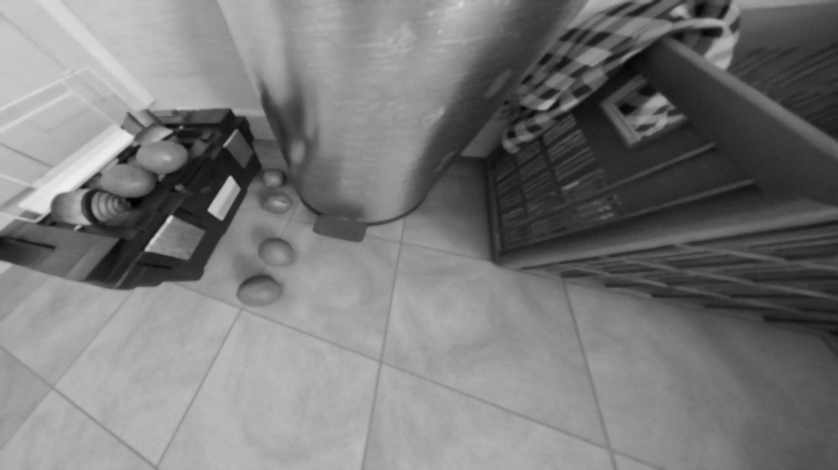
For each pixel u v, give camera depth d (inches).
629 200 7.50
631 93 9.38
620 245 7.37
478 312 12.15
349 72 5.44
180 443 10.63
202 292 15.36
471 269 13.63
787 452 8.01
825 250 5.38
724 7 7.07
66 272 9.13
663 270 8.09
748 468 7.92
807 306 7.94
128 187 11.04
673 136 6.83
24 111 16.74
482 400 10.00
